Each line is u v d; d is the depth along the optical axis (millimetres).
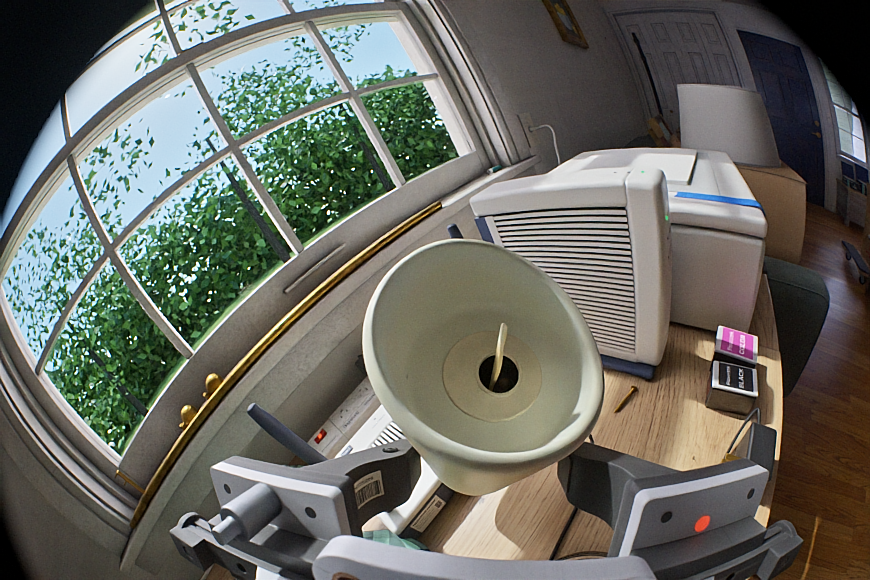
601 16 903
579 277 258
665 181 160
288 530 56
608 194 176
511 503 256
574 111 826
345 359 497
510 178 617
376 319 88
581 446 109
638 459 87
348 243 494
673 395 251
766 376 198
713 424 208
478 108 559
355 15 281
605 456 95
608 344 295
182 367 335
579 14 706
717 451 191
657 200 153
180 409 339
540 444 106
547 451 80
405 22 358
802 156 808
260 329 422
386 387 79
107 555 168
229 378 335
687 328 293
